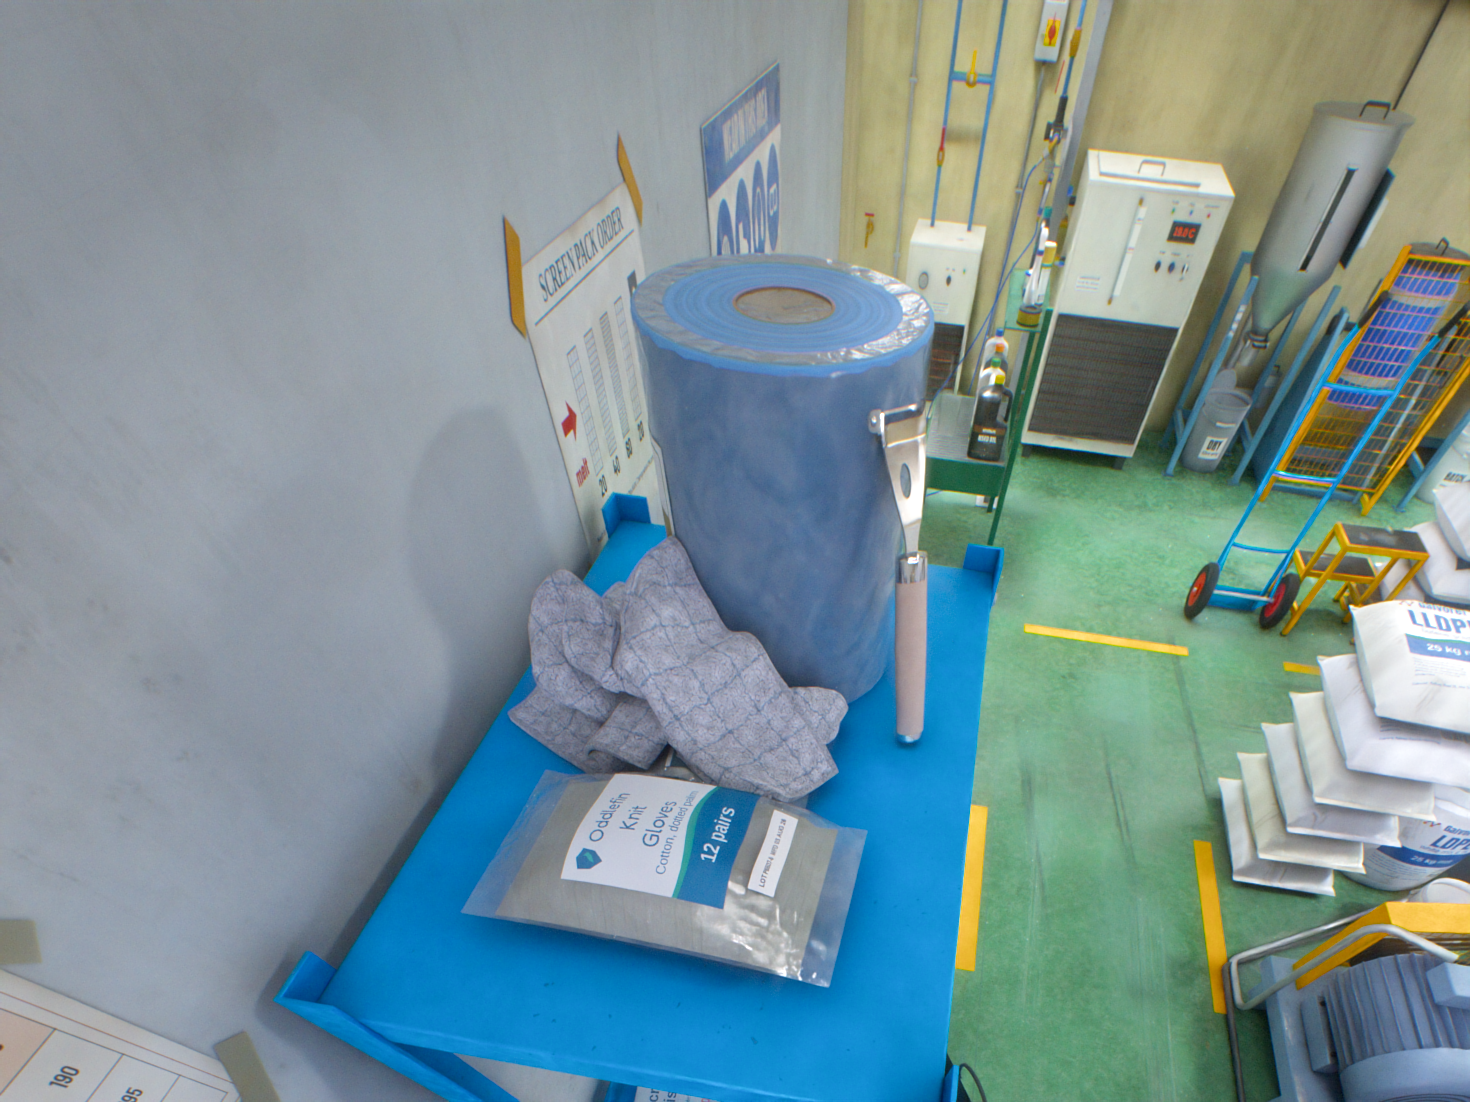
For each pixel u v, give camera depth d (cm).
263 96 27.7
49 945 25.6
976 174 341.9
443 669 44.4
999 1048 215.3
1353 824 218.9
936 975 38.8
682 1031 36.3
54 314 22.6
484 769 45.1
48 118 21.6
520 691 49.0
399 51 33.3
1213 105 321.6
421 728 43.4
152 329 25.4
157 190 24.8
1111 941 237.8
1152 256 327.0
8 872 24.0
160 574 27.1
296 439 31.7
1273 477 386.9
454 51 36.6
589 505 58.9
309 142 29.8
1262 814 238.7
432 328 38.5
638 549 58.7
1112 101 325.6
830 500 36.3
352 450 34.7
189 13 24.7
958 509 378.1
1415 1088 165.8
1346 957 193.2
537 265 46.4
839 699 44.4
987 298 395.0
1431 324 341.1
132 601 26.3
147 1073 30.1
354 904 40.4
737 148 76.6
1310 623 339.2
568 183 48.2
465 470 43.1
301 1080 38.8
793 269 37.0
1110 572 353.7
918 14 312.3
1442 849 229.7
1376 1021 179.6
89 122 22.6
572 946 38.6
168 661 28.0
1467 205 334.9
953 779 46.6
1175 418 409.2
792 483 35.1
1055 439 399.4
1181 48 309.3
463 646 46.0
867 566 40.9
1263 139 327.9
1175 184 311.2
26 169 21.3
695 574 41.3
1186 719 298.5
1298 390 380.5
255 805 33.0
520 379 46.9
